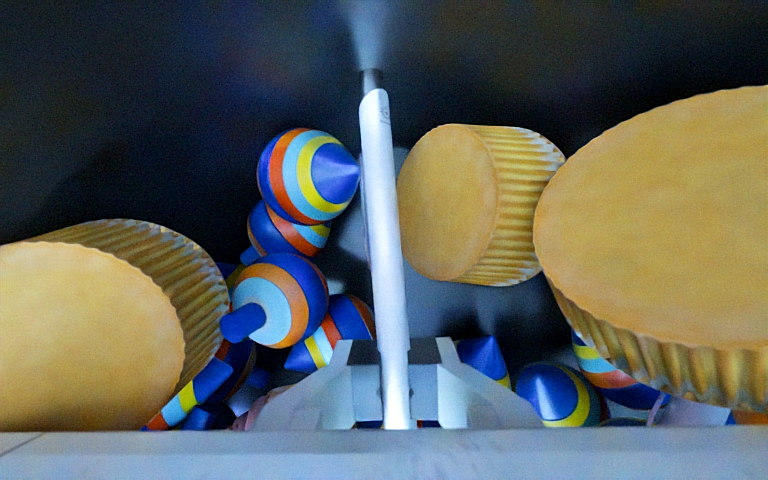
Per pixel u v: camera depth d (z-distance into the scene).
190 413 0.117
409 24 0.078
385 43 0.085
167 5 0.065
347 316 0.127
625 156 0.067
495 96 0.103
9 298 0.065
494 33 0.077
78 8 0.061
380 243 0.089
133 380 0.073
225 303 0.104
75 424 0.071
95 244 0.071
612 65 0.075
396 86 0.104
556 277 0.065
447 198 0.098
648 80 0.075
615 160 0.068
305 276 0.111
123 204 0.107
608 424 0.092
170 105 0.089
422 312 0.155
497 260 0.091
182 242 0.098
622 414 0.139
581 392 0.111
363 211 0.098
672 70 0.069
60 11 0.060
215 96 0.093
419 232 0.111
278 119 0.112
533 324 0.145
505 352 0.148
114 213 0.107
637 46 0.068
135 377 0.073
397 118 0.126
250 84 0.093
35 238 0.071
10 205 0.084
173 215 0.126
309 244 0.133
